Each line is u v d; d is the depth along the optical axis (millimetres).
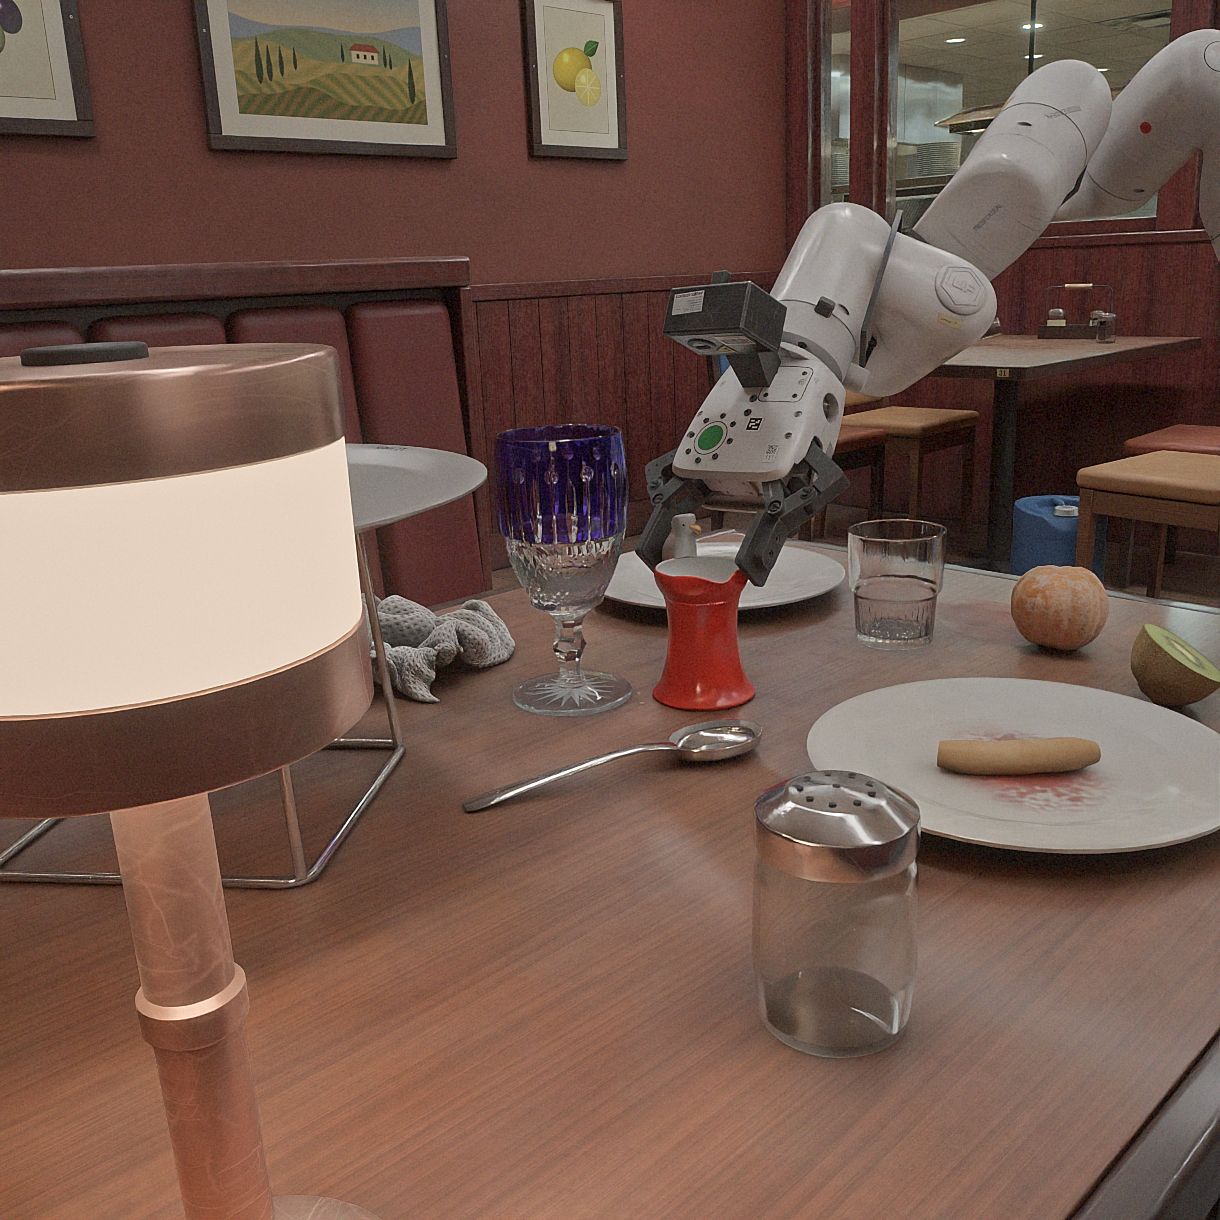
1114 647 838
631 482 4632
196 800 255
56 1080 421
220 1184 276
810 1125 384
